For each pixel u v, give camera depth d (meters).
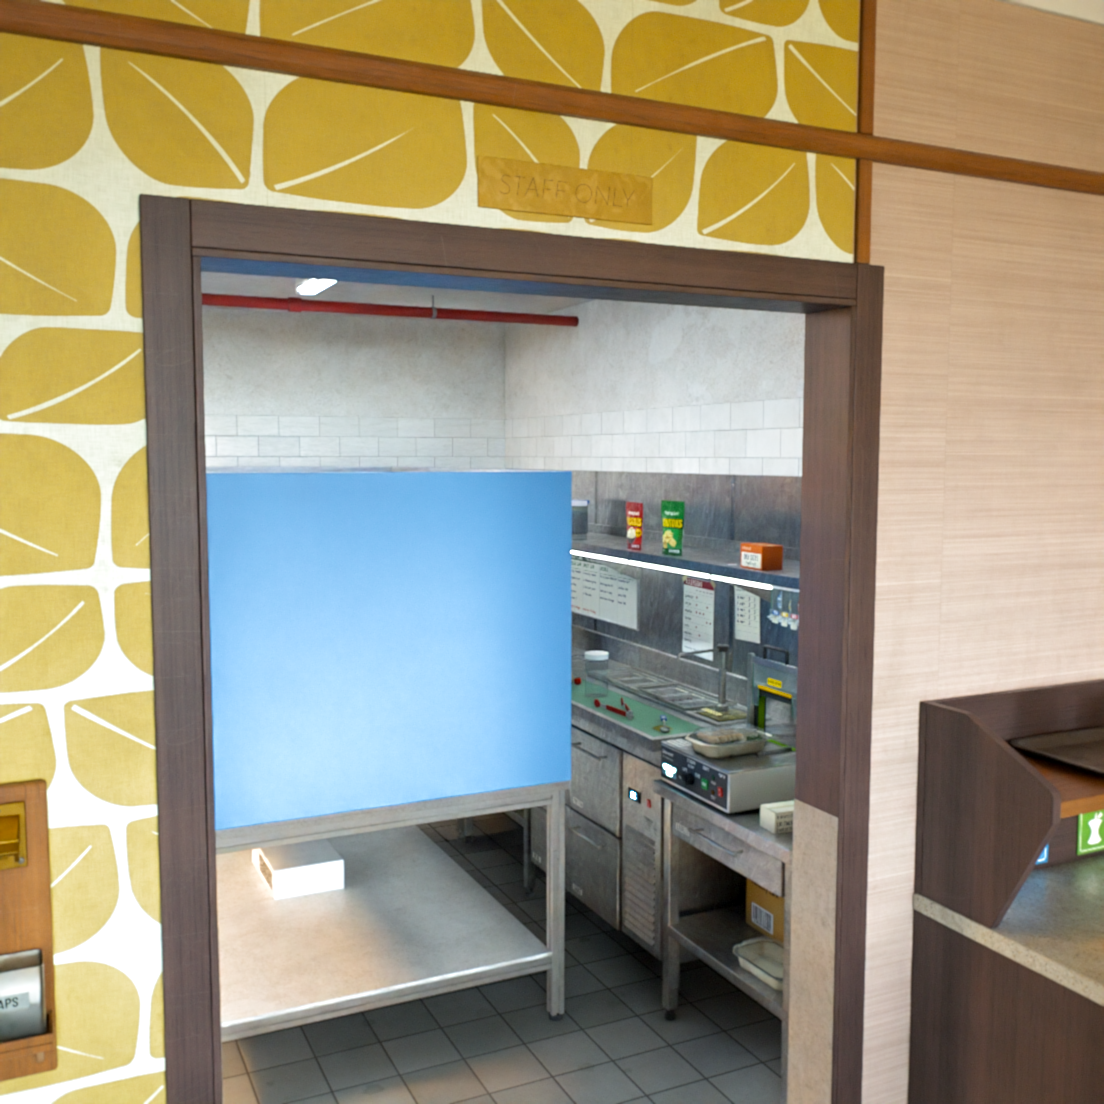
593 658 4.082
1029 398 2.309
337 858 4.022
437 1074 3.229
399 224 1.688
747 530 3.936
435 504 3.199
